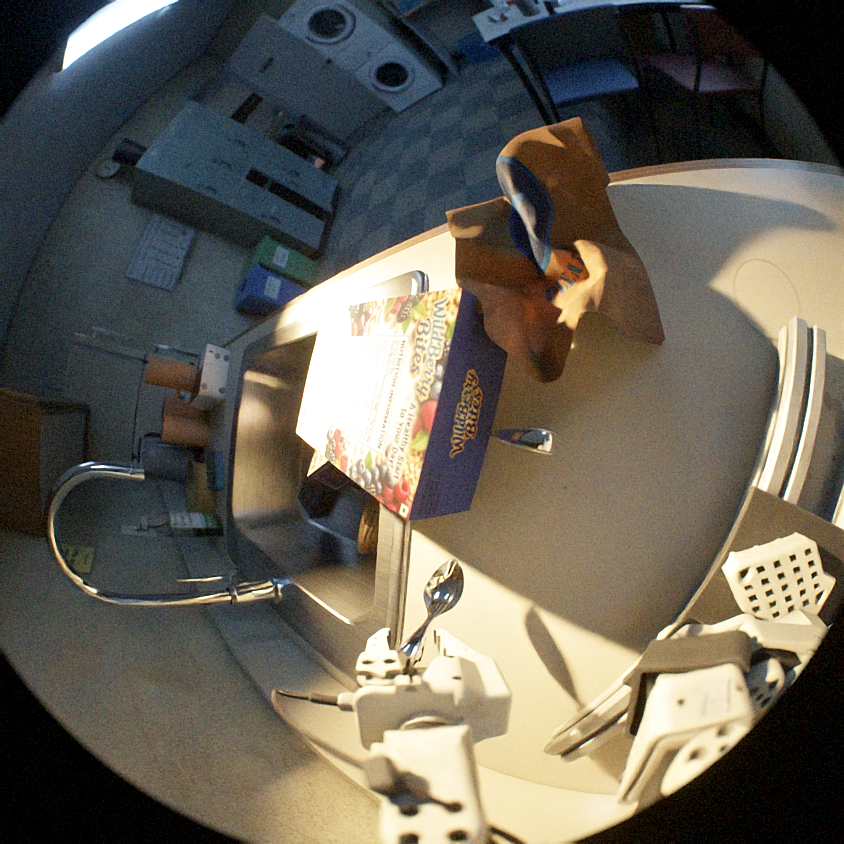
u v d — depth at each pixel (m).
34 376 0.892
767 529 0.060
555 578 0.163
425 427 0.167
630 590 0.127
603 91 0.544
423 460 0.163
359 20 1.202
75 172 0.830
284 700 0.204
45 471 0.363
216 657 0.256
